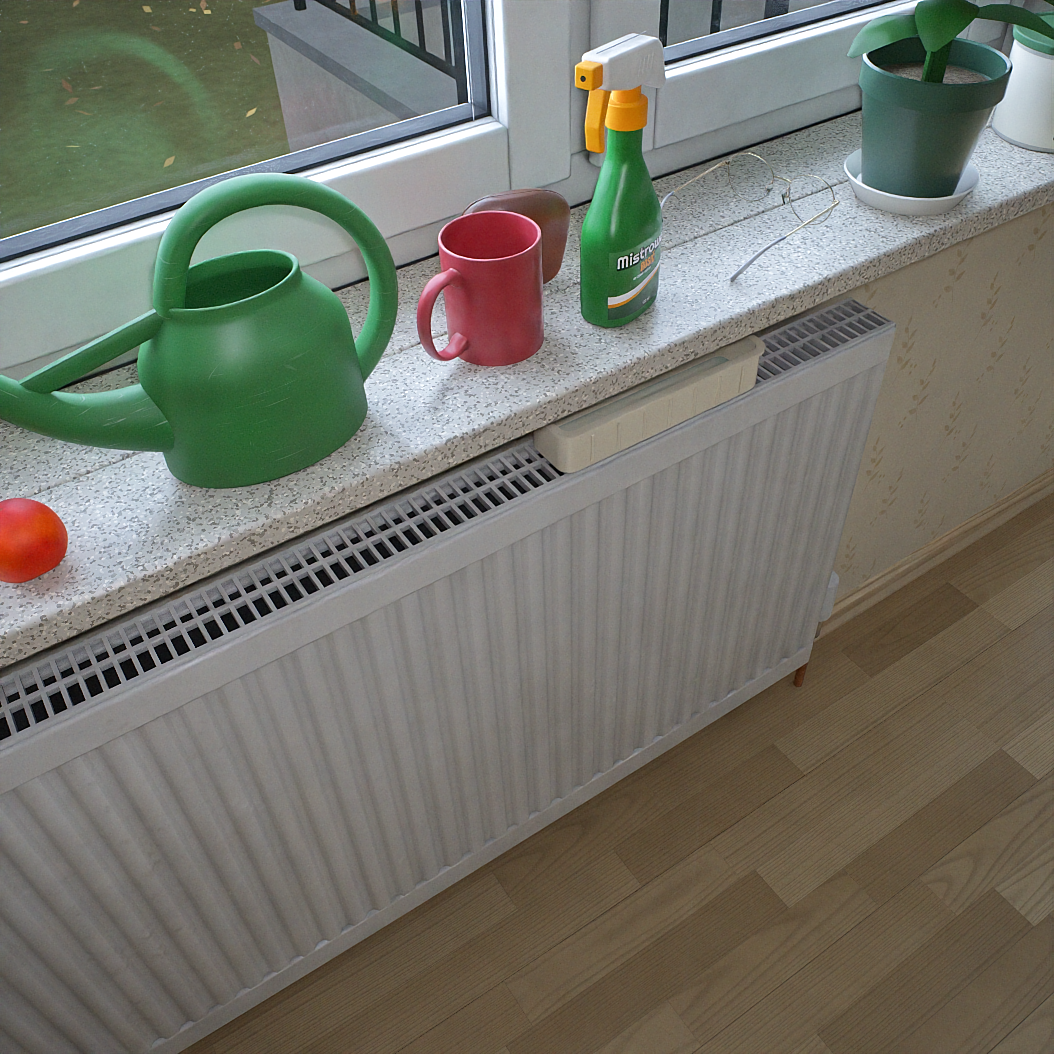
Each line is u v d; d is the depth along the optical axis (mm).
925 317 1285
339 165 837
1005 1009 1235
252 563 882
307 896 1075
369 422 764
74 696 758
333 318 690
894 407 1378
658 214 810
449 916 1352
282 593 816
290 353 665
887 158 948
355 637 873
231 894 992
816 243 937
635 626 1126
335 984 1291
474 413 768
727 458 1040
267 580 838
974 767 1486
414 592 874
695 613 1191
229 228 792
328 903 1104
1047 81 1018
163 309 638
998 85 881
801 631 1397
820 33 1030
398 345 839
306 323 671
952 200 954
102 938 912
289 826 975
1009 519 1858
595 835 1431
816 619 1402
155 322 646
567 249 945
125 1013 1012
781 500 1146
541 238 771
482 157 886
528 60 854
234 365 650
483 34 849
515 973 1294
